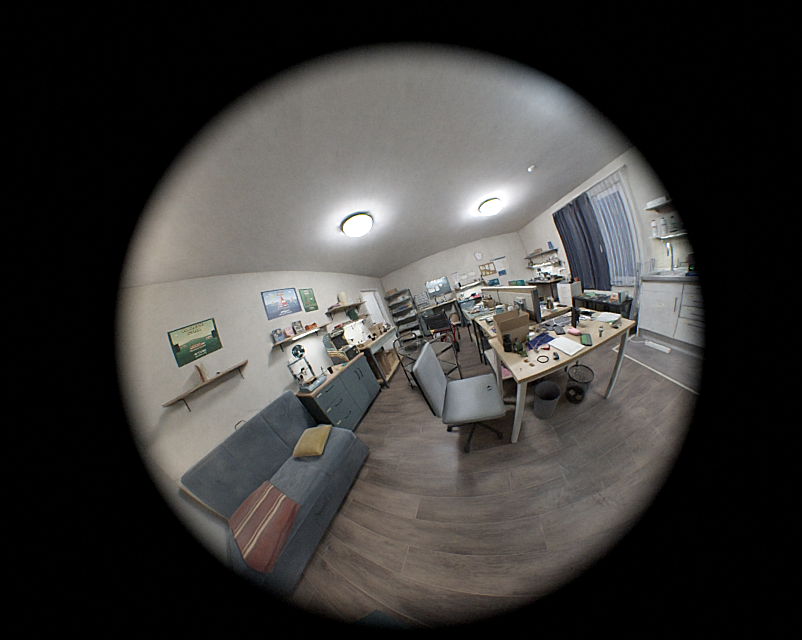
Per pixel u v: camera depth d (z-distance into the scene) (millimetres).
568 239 1241
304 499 339
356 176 630
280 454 666
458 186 1035
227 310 649
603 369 529
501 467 566
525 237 2752
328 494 494
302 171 349
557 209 1067
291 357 1398
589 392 527
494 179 843
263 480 367
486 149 417
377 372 2464
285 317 1420
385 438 1269
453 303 4416
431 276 4301
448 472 711
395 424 1450
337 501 503
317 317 1978
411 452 1012
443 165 680
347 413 1454
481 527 236
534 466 428
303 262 1568
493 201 1327
